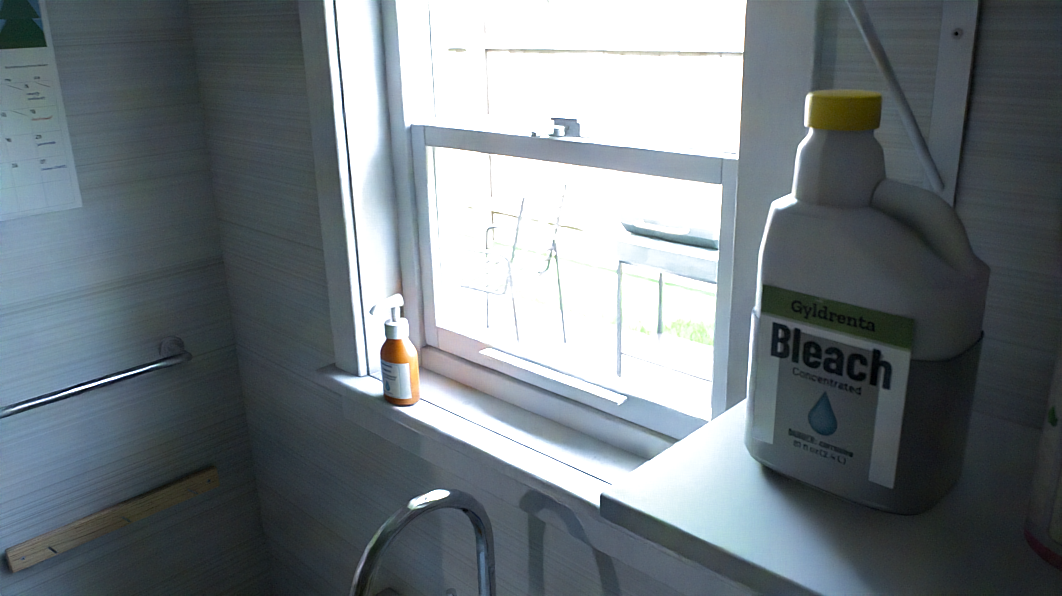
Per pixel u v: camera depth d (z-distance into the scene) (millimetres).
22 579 1355
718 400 912
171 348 1445
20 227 1252
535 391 1108
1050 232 578
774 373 538
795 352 522
